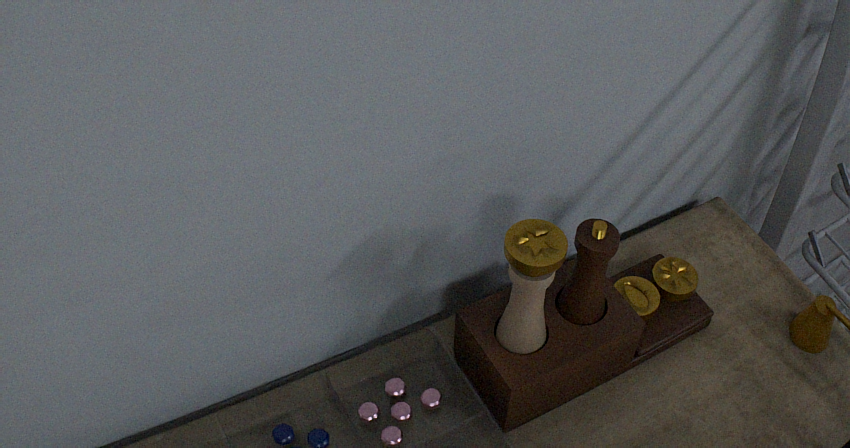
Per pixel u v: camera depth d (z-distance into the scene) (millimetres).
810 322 381
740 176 493
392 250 369
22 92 227
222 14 248
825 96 409
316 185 319
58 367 312
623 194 434
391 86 304
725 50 394
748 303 412
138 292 309
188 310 330
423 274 393
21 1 207
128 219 283
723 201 467
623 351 363
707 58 390
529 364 340
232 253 321
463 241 391
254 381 385
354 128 309
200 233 305
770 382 376
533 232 314
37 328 293
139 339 326
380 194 340
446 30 298
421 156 337
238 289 336
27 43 218
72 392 326
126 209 279
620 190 430
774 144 489
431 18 291
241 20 253
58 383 318
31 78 226
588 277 339
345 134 309
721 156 463
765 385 375
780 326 400
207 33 250
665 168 439
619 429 361
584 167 399
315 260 348
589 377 364
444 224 375
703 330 400
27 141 240
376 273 375
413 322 416
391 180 338
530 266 303
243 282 335
